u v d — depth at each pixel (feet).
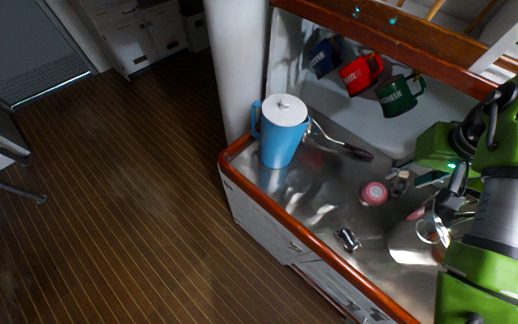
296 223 1.712
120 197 4.829
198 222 4.644
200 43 8.142
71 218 4.485
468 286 0.547
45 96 6.490
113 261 4.093
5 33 5.133
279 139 1.647
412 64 0.972
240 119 2.325
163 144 5.731
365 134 2.335
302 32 1.705
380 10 0.933
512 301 0.486
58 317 3.533
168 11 6.602
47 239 4.214
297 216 1.862
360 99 2.083
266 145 1.806
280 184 2.025
